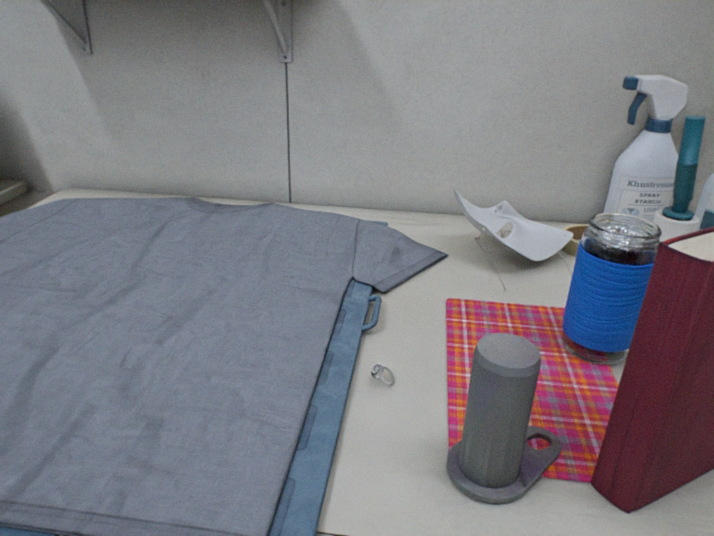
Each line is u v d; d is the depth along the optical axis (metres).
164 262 0.798
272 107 0.996
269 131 1.016
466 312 0.719
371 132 0.992
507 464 0.448
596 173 0.971
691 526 0.441
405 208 1.046
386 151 1.004
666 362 0.390
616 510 0.453
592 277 0.589
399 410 0.554
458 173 1.003
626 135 0.937
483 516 0.445
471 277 0.812
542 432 0.518
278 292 0.729
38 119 1.067
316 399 0.550
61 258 0.802
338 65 0.950
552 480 0.479
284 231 0.907
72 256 0.808
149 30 0.967
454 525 0.437
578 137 0.949
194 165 1.065
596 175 0.972
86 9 0.966
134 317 0.667
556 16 0.874
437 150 0.990
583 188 0.985
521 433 0.439
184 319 0.666
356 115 0.983
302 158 1.030
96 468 0.460
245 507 0.431
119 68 1.003
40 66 1.021
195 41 0.964
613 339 0.604
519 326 0.692
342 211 1.035
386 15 0.906
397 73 0.943
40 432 0.495
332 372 0.589
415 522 0.438
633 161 0.868
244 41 0.954
